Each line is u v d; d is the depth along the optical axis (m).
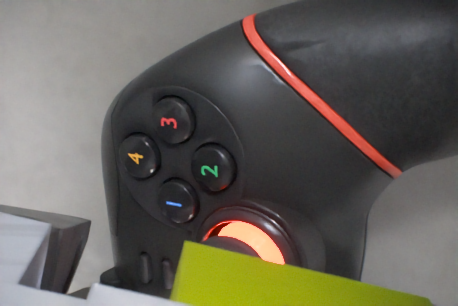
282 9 0.142
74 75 0.195
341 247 0.150
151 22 0.183
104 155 0.166
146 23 0.183
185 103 0.145
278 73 0.140
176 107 0.144
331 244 0.149
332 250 0.150
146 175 0.154
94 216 0.211
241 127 0.141
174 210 0.153
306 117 0.140
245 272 0.080
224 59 0.142
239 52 0.141
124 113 0.153
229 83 0.141
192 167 0.147
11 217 0.106
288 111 0.140
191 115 0.144
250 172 0.144
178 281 0.077
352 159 0.143
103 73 0.192
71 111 0.200
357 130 0.140
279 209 0.145
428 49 0.133
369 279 0.191
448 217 0.178
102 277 0.178
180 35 0.182
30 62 0.198
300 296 0.078
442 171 0.174
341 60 0.136
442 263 0.183
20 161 0.212
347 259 0.152
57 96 0.199
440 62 0.133
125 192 0.164
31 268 0.098
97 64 0.192
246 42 0.141
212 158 0.144
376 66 0.135
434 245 0.182
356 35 0.135
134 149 0.153
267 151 0.142
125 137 0.156
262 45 0.140
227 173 0.144
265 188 0.144
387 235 0.185
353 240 0.152
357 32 0.135
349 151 0.142
